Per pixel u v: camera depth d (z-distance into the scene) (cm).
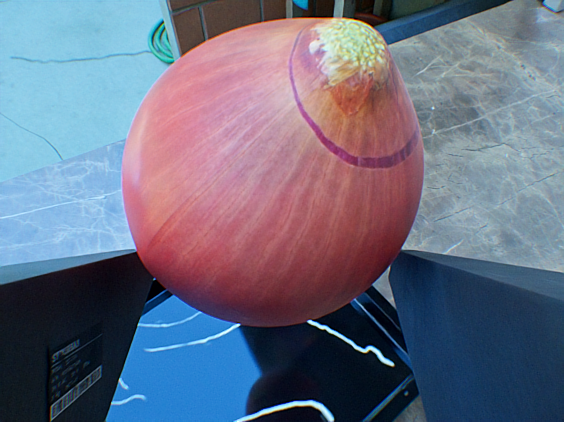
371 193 7.6
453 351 7.5
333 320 25.9
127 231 31.5
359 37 6.9
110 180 34.2
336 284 8.3
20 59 176.3
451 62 42.1
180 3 122.5
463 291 7.1
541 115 37.8
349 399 23.4
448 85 40.2
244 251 7.5
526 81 40.4
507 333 5.7
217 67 7.7
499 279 6.1
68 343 7.3
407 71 41.4
